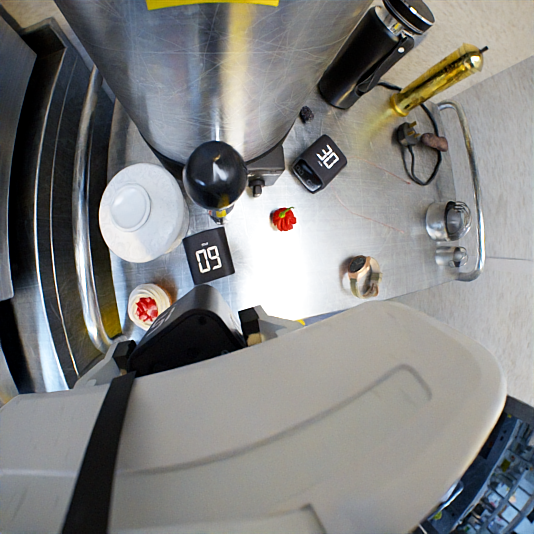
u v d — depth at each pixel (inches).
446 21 7.74
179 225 9.10
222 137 6.38
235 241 13.01
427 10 4.96
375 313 3.36
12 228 6.91
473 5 5.28
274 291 13.83
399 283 16.39
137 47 2.32
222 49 2.82
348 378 2.27
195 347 3.69
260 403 2.12
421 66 14.21
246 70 3.57
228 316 4.78
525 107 9.02
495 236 16.63
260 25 2.43
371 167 15.00
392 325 2.98
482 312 18.85
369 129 14.79
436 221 15.68
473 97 14.68
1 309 6.76
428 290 27.97
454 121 18.63
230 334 3.87
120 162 10.79
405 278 16.54
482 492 55.72
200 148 3.46
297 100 6.02
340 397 2.05
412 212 16.31
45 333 8.07
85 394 2.05
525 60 6.83
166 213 8.65
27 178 7.01
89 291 8.44
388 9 5.51
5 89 3.68
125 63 2.70
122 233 8.15
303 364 2.60
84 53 8.14
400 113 15.18
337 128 14.11
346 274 15.02
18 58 3.67
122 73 3.04
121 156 10.76
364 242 15.22
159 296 10.67
